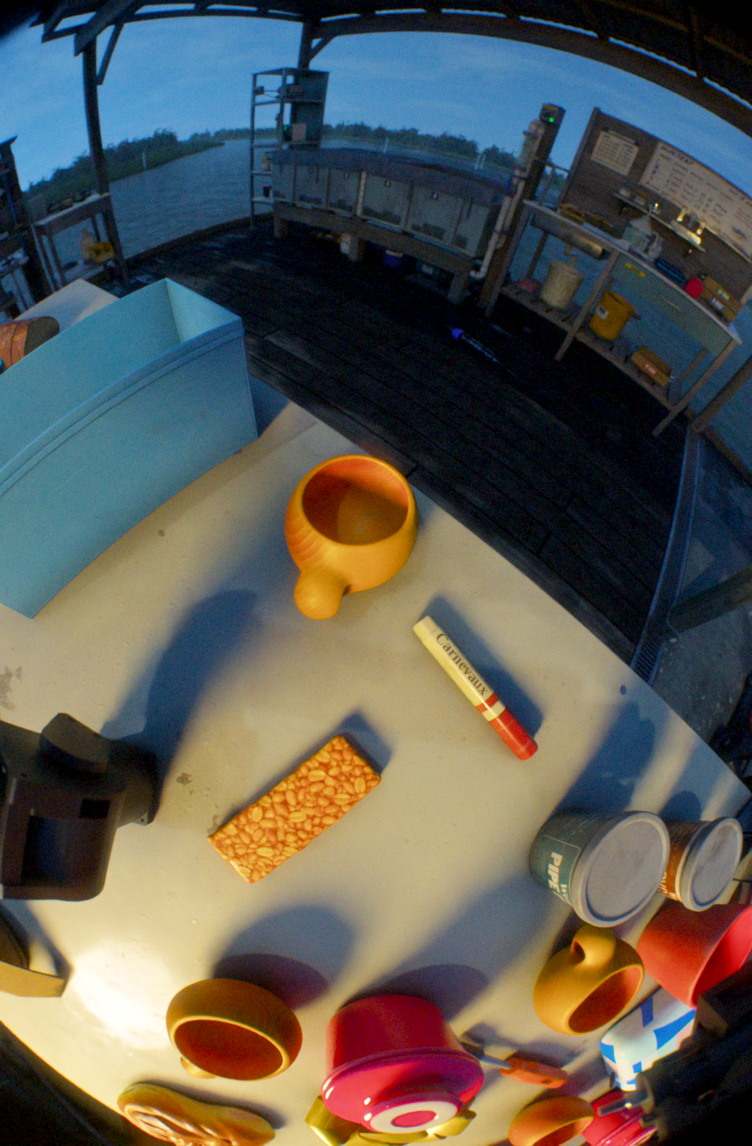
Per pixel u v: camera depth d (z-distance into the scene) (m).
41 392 0.219
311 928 0.172
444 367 1.764
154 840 0.182
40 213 1.015
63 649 0.224
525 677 0.269
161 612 0.251
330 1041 0.102
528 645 0.281
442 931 0.179
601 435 1.764
